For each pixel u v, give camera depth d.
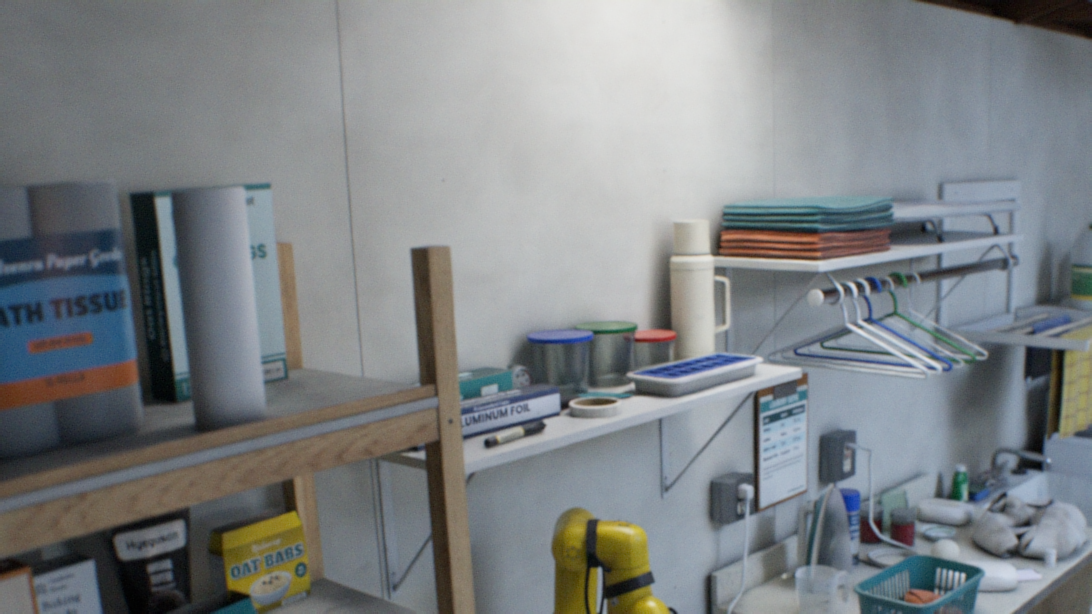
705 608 2.799
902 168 3.203
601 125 2.271
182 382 1.539
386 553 2.028
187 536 1.616
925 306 3.427
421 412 1.498
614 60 2.269
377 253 1.917
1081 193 4.277
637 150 2.363
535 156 2.152
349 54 1.807
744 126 2.623
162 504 1.238
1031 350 3.608
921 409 3.507
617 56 2.274
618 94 2.294
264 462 1.330
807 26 2.753
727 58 2.538
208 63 1.627
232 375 1.341
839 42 2.869
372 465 1.979
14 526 1.114
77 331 1.290
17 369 1.245
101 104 1.516
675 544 2.668
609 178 2.313
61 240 1.257
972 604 2.667
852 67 2.931
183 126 1.615
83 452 1.279
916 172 3.268
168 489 1.241
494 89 2.049
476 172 2.050
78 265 1.277
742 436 2.805
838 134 2.927
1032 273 4.015
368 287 1.914
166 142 1.600
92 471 1.170
